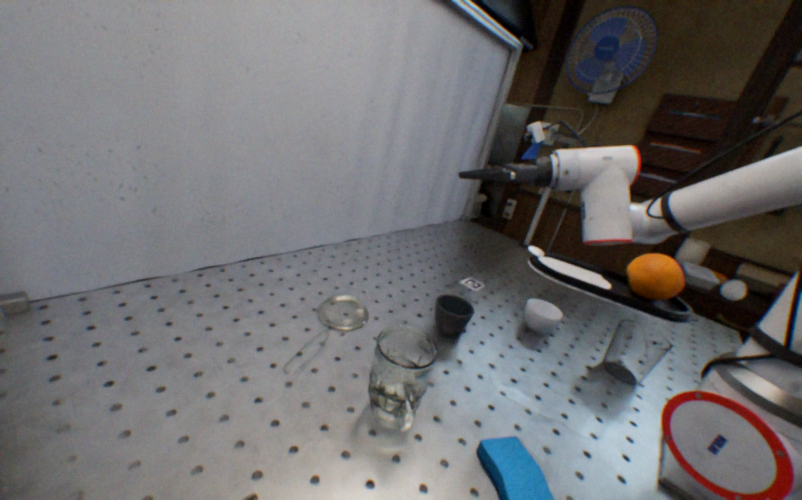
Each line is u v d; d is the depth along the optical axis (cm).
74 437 39.2
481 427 52.3
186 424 43.3
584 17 180.5
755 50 141.8
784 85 138.1
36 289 57.5
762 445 33.9
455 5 101.8
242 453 41.3
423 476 43.3
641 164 173.8
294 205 89.9
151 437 40.9
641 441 56.4
